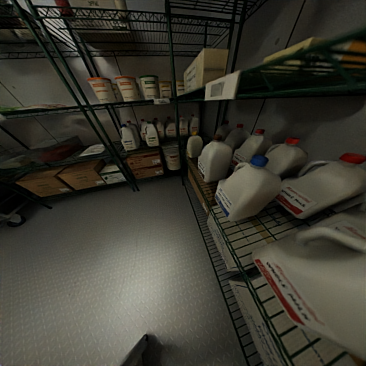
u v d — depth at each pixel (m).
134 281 0.670
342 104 0.320
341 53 0.088
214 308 0.562
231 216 0.340
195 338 0.489
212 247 0.812
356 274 0.112
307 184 0.308
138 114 1.197
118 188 1.456
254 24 0.521
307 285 0.148
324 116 0.364
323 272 0.133
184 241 0.860
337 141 0.347
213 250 0.795
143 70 0.956
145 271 0.711
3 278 0.701
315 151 0.408
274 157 0.397
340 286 0.118
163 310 0.566
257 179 0.249
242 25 0.557
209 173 0.493
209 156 0.434
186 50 0.934
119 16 0.511
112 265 0.745
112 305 0.588
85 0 0.527
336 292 0.120
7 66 0.741
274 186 0.252
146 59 0.912
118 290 0.638
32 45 0.711
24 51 0.718
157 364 0.440
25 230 0.998
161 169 1.287
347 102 0.310
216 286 0.633
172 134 1.251
